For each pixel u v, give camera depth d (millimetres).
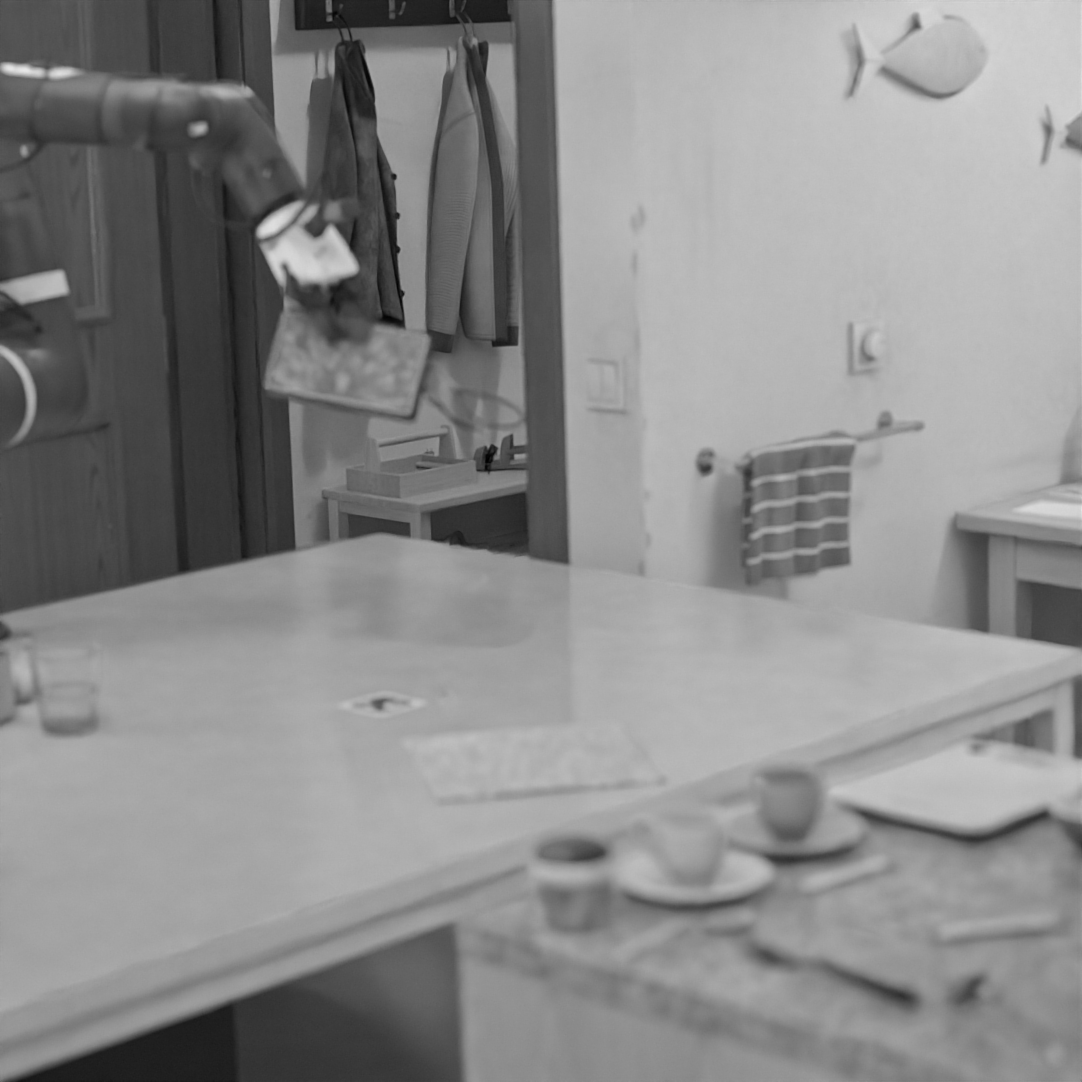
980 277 4573
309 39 6479
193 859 2730
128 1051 3258
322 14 6473
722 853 2183
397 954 4079
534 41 4024
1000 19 4531
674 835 2166
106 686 3433
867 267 4354
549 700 3300
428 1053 3694
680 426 4079
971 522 4554
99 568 4714
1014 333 4662
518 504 7160
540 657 3515
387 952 4088
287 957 2569
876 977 1955
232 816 2870
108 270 4640
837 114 4257
